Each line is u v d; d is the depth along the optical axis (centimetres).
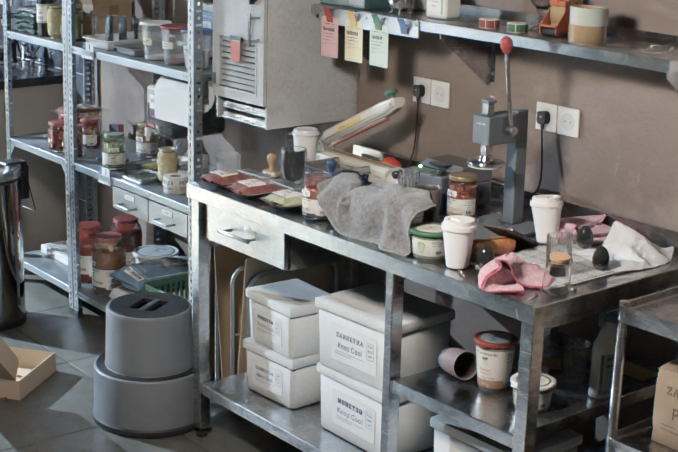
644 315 310.7
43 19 553.7
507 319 422.3
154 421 441.7
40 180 635.9
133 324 438.5
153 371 442.0
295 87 447.6
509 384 357.9
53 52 640.2
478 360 352.0
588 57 348.1
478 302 326.6
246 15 441.0
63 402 470.5
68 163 545.1
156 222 487.5
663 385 323.2
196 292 432.1
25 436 441.1
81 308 562.0
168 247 568.1
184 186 493.5
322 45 435.3
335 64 456.1
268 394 427.2
